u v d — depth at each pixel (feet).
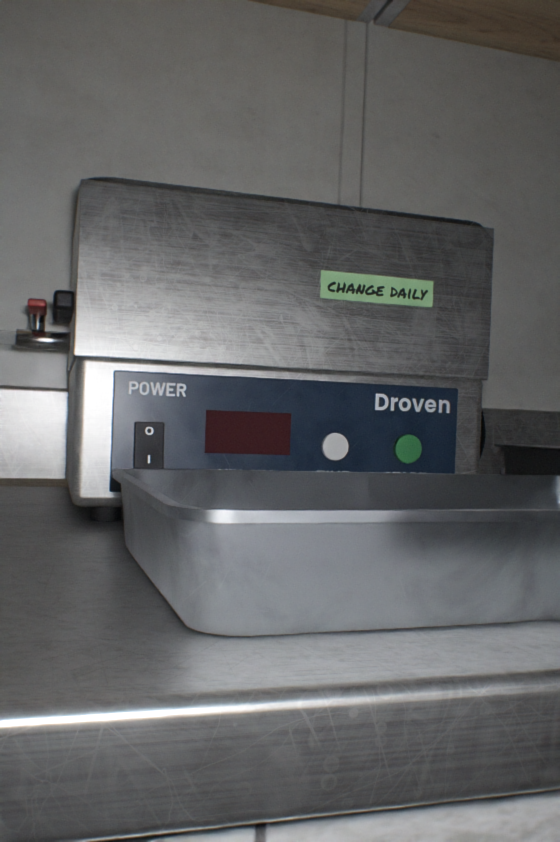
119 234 1.725
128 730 0.663
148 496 0.976
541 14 2.814
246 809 0.693
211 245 1.783
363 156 2.939
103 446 1.728
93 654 0.790
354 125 2.927
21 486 2.533
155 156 2.722
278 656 0.808
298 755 0.706
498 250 3.107
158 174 2.726
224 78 2.785
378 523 0.892
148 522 1.075
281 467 1.837
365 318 1.892
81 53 2.646
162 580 0.992
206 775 0.682
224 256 1.792
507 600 0.960
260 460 1.822
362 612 0.899
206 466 1.787
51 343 2.127
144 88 2.707
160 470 1.433
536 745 0.776
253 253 1.811
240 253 1.803
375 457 1.903
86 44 2.650
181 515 0.836
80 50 2.645
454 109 3.042
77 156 2.648
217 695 0.694
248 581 0.851
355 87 2.926
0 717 0.637
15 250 2.598
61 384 2.647
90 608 0.978
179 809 0.676
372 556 0.895
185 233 1.766
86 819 0.654
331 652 0.830
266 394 1.823
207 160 2.774
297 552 0.865
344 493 1.545
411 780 0.738
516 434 3.074
